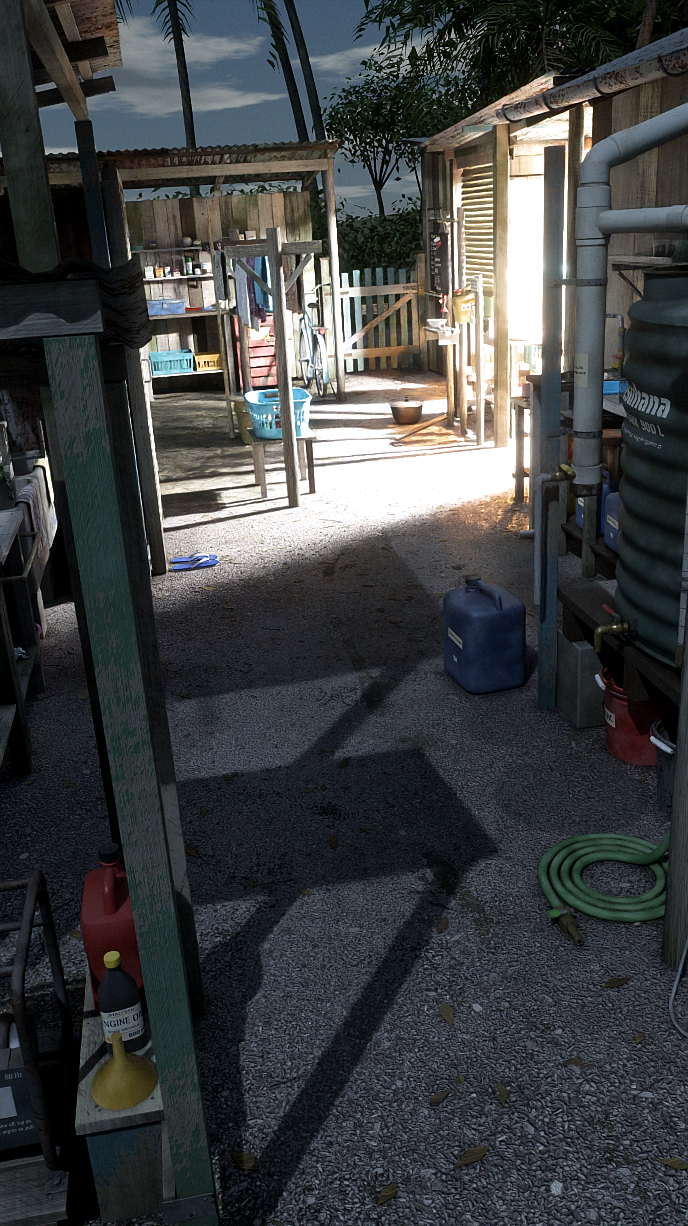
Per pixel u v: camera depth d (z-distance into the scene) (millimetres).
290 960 2612
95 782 3521
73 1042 2240
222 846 3112
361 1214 1934
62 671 4439
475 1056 2280
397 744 3646
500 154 7371
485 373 9374
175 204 11235
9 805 3410
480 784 3363
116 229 4994
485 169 8030
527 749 3563
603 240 3187
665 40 5661
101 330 1237
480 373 8043
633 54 5665
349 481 7369
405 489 7060
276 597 5164
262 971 2580
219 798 3375
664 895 2729
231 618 4923
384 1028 2375
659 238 5376
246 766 3565
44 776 3581
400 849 3043
